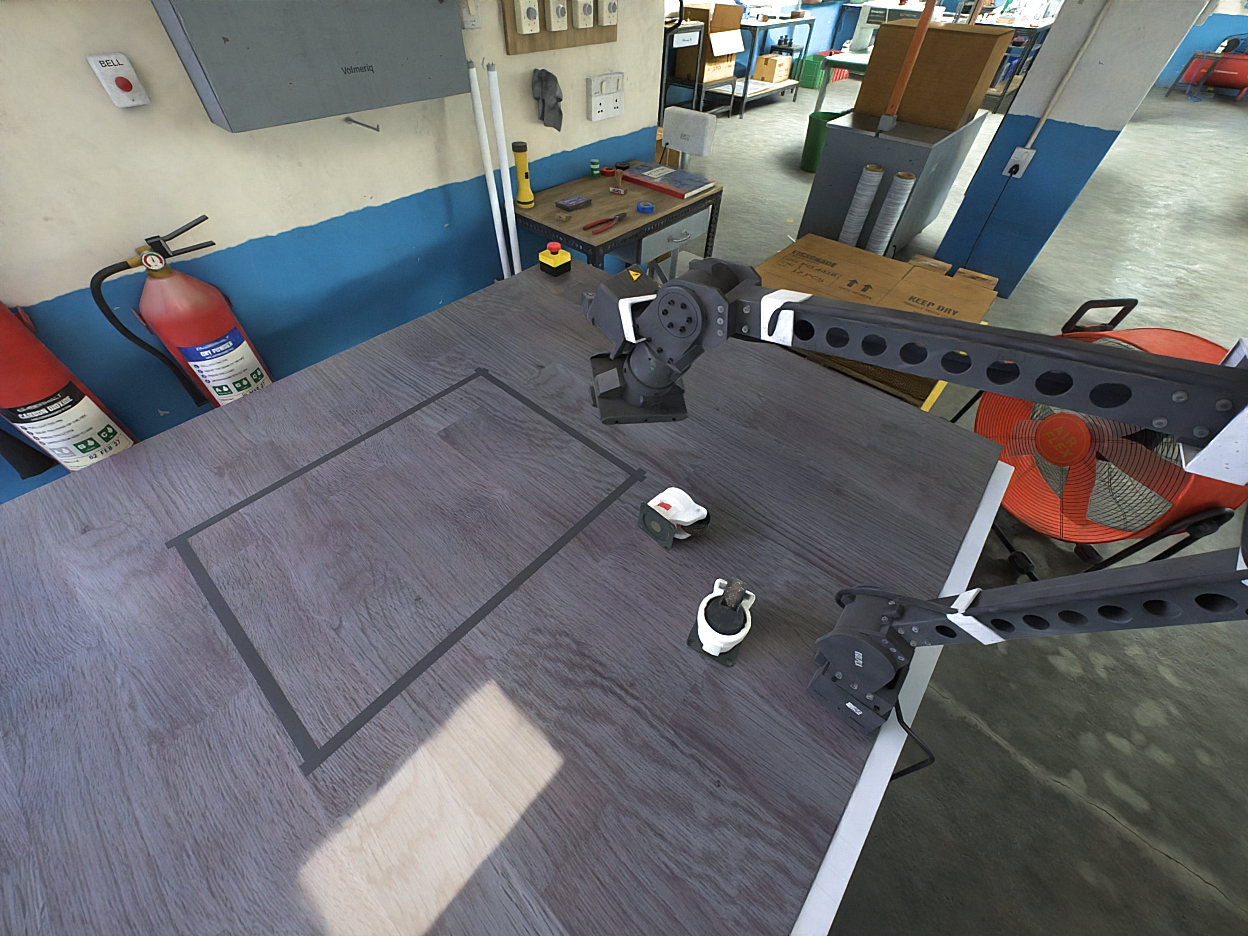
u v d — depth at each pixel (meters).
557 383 1.103
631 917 0.504
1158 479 1.262
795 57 7.220
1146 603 0.364
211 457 0.926
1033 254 2.769
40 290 1.020
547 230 1.642
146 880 0.515
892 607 0.524
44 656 0.669
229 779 0.577
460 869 0.526
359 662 0.673
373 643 0.691
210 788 0.571
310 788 0.573
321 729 0.615
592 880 0.523
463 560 0.786
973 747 1.292
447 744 0.607
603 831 0.552
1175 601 0.330
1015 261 2.839
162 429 1.311
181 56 0.988
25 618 0.704
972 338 0.294
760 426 1.021
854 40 4.519
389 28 1.133
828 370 1.161
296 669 0.665
